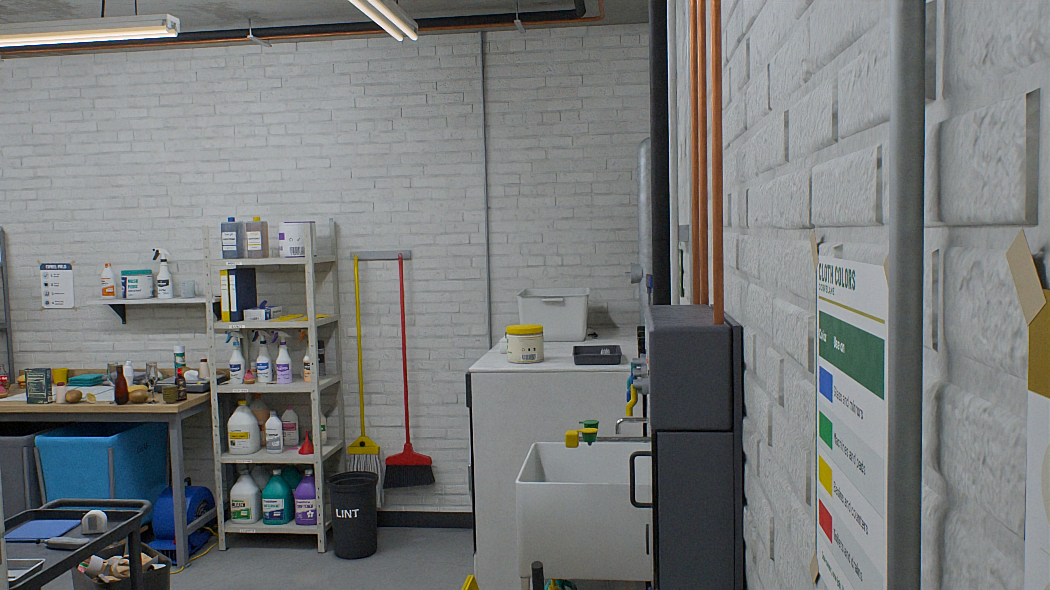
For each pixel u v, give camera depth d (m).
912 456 0.454
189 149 5.098
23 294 5.304
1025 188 0.352
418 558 4.614
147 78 5.092
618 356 3.512
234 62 5.017
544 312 4.263
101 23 3.430
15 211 5.270
